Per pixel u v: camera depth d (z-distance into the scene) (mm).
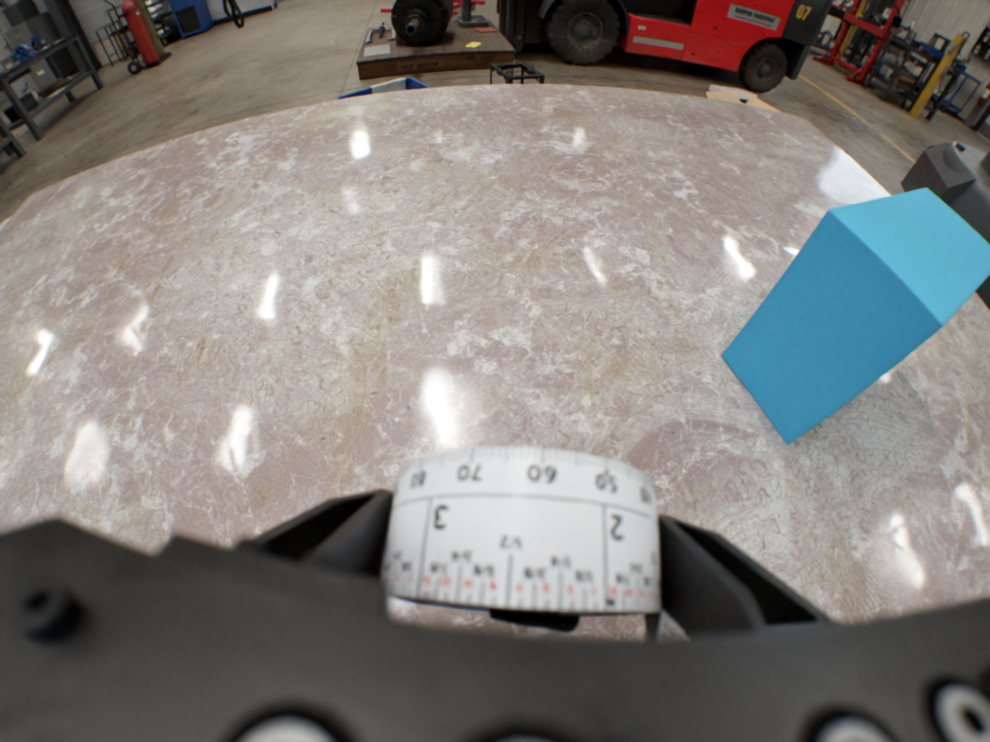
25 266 306
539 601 57
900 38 3268
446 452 75
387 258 276
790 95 2839
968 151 527
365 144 369
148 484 190
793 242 302
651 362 232
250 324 248
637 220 303
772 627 55
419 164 343
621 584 61
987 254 138
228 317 251
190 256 288
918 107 3379
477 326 245
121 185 372
